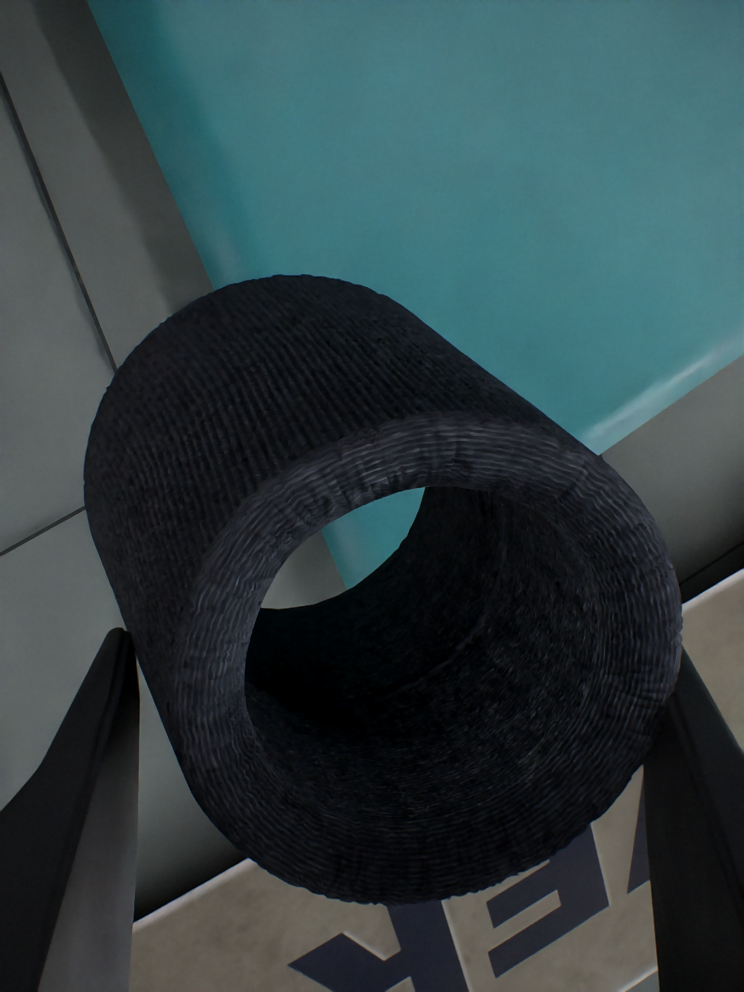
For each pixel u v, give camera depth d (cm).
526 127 35.8
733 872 17.8
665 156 37.9
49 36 31.1
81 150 32.1
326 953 40.0
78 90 31.7
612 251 38.0
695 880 19.1
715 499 43.7
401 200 34.8
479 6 34.2
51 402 33.5
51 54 31.2
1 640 34.6
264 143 32.8
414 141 34.5
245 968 39.0
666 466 42.5
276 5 32.0
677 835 20.0
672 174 38.2
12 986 16.5
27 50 30.9
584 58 36.0
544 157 36.3
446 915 41.5
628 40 36.4
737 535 44.6
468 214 35.7
